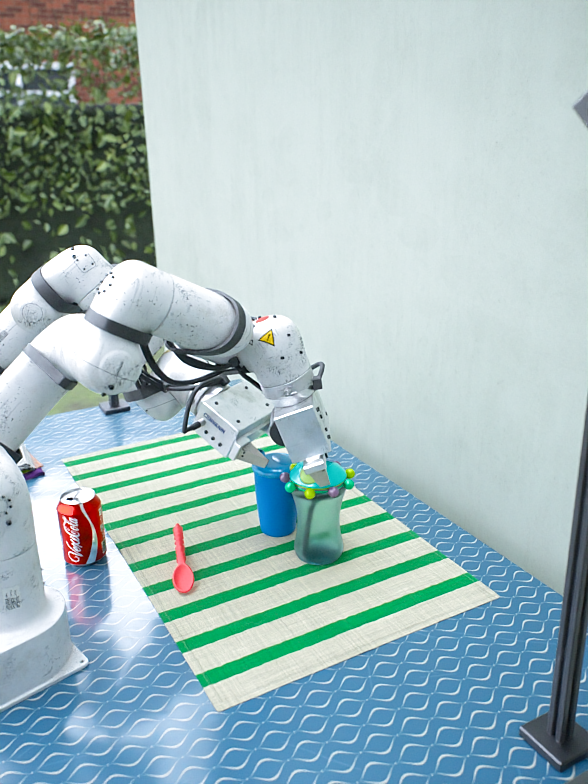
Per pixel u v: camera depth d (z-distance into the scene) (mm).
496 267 1160
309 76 1548
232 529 1234
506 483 1230
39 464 1460
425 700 867
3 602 863
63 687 898
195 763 789
